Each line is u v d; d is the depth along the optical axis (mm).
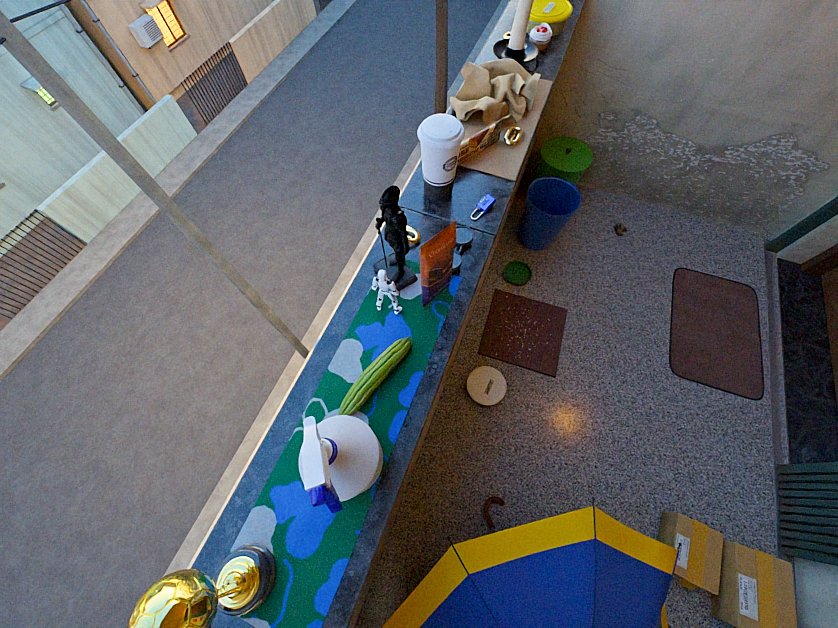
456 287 713
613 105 1629
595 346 1604
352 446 451
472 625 764
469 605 764
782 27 1220
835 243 1631
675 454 1397
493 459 1398
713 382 1516
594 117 1705
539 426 1451
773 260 1799
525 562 781
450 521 1305
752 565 1141
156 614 333
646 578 847
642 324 1649
